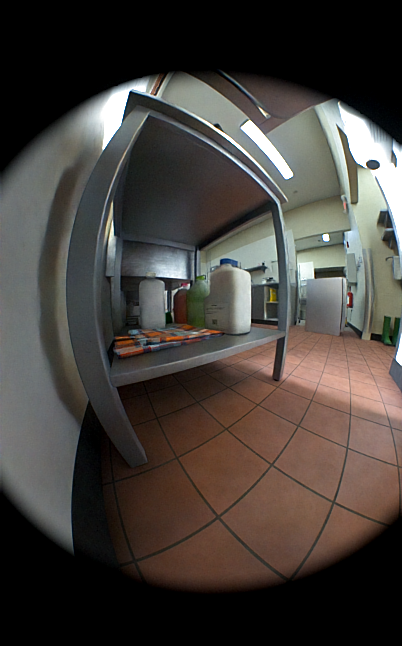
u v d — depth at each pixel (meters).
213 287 0.435
